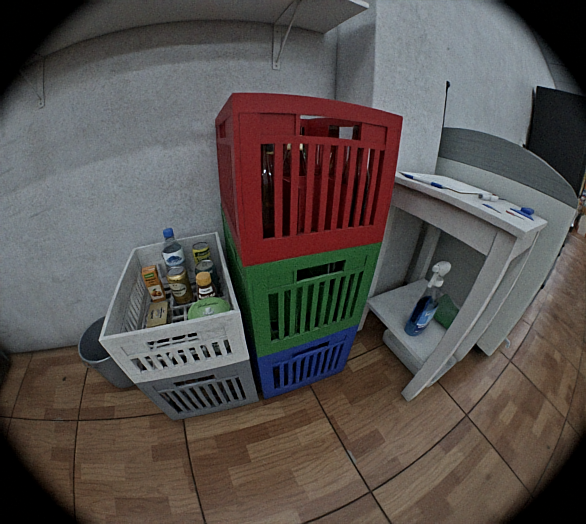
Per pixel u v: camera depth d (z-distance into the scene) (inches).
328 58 21.75
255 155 10.99
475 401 22.53
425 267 34.75
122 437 17.77
